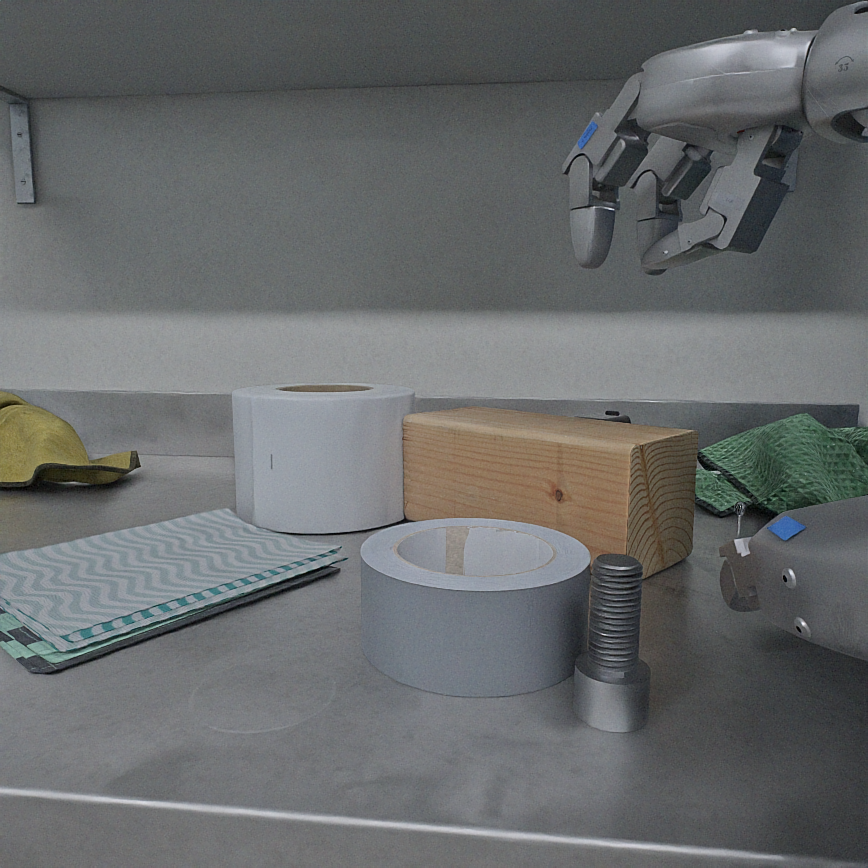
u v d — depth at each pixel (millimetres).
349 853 219
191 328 845
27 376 879
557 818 219
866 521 187
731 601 290
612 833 213
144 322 851
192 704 285
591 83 754
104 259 845
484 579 297
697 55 311
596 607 270
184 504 614
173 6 587
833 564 184
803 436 582
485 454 487
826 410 759
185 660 323
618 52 677
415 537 364
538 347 801
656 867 208
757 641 347
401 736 263
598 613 269
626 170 366
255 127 802
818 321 762
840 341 763
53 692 293
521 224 784
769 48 296
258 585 400
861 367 764
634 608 266
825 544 189
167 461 817
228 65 716
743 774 242
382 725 270
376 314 817
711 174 753
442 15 601
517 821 218
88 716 275
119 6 588
